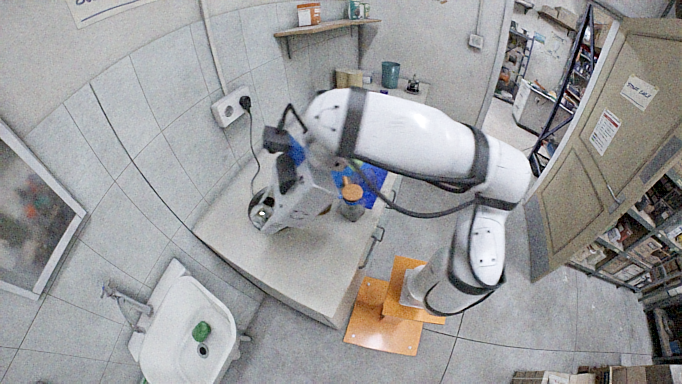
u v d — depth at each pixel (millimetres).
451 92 1319
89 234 230
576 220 810
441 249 452
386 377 944
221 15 384
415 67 1300
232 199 701
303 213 302
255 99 720
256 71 656
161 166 446
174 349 438
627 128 315
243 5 432
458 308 292
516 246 1411
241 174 780
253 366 969
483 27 815
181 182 537
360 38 1276
